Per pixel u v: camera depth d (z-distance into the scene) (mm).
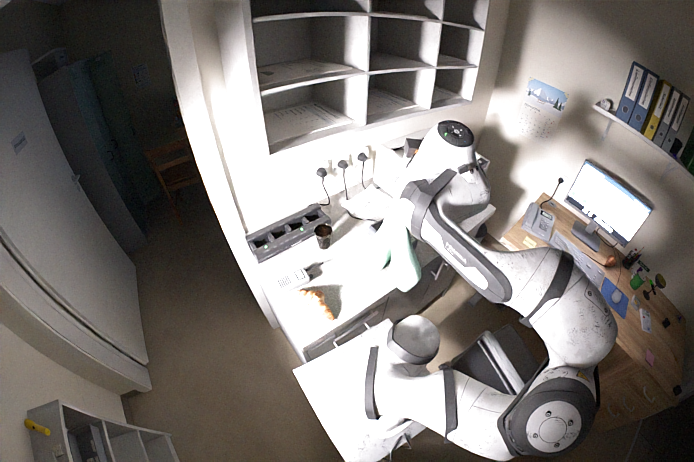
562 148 1342
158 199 2628
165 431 1013
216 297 1780
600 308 214
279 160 961
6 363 297
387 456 1049
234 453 1010
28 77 596
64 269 827
